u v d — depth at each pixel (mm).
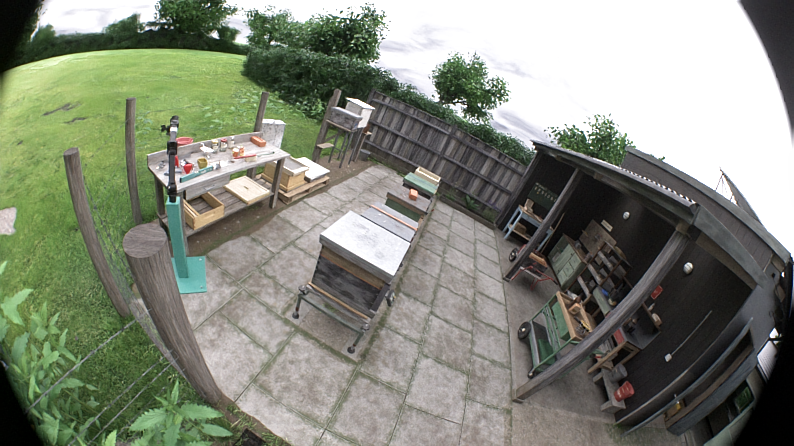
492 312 3152
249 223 2742
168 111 4242
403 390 1789
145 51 14525
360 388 1683
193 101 5478
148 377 907
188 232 1881
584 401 2055
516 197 5779
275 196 3103
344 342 2009
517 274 4071
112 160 2171
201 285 1771
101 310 964
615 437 1479
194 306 1590
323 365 1739
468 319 2866
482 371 2213
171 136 1261
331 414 1407
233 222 2625
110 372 717
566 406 1960
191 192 1690
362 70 6847
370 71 6549
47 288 606
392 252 1756
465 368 2192
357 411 1500
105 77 4636
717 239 672
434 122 5947
